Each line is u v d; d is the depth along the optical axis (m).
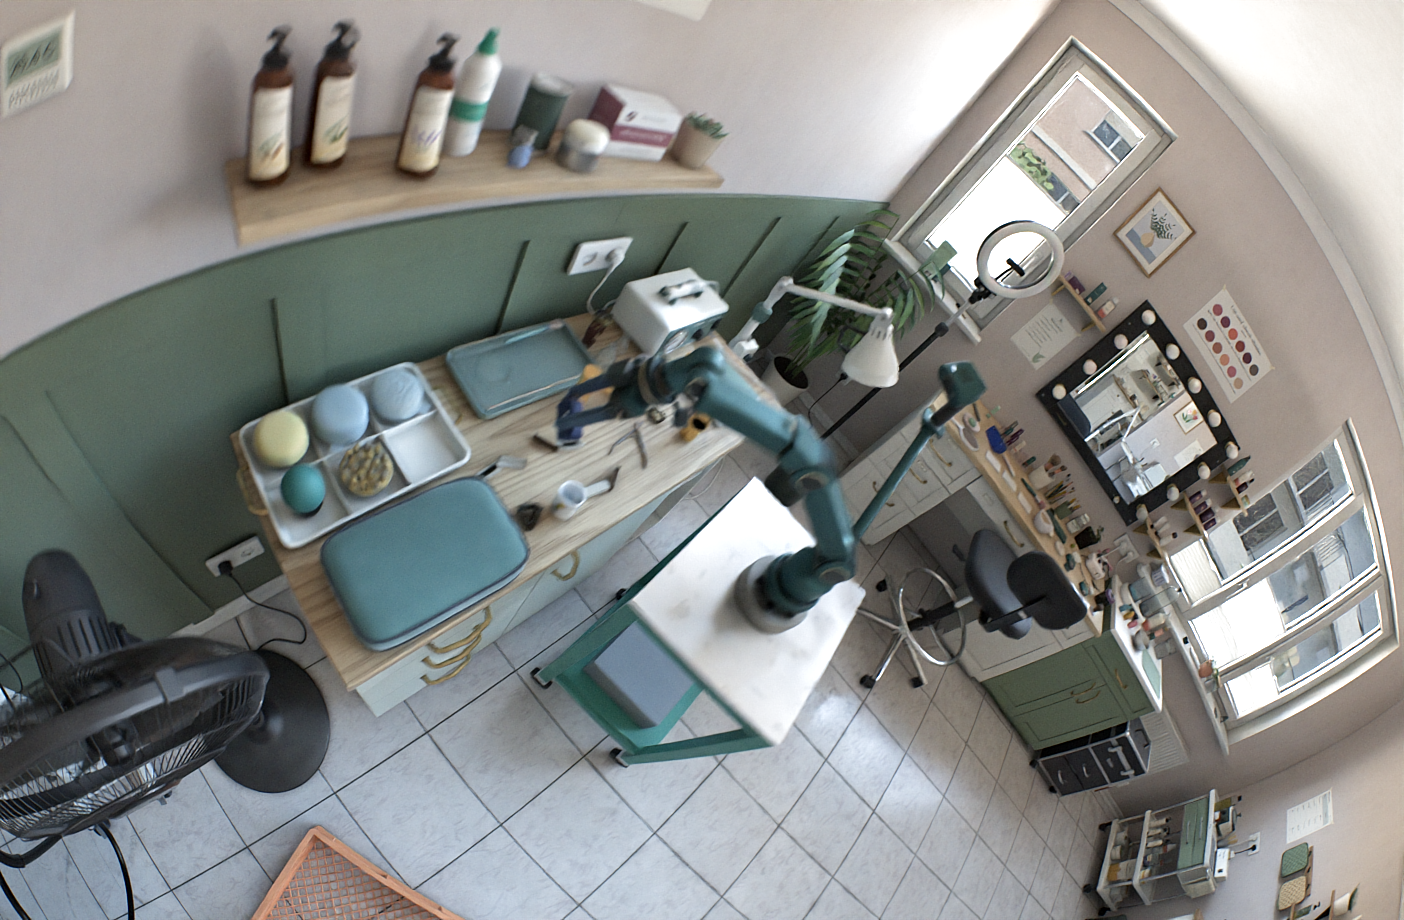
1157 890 1.526
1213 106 1.055
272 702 0.976
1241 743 1.584
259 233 0.374
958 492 2.435
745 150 1.134
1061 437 2.052
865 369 1.367
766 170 1.278
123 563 0.616
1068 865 1.870
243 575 1.013
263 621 1.105
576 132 0.626
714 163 1.105
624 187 0.742
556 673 1.263
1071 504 2.033
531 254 0.951
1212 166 1.176
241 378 0.640
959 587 2.618
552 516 0.894
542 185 0.624
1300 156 0.758
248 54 0.305
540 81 0.576
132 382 0.455
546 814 1.216
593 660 1.276
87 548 0.508
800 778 1.630
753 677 0.882
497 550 0.735
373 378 0.829
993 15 1.158
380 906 0.836
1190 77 1.068
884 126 1.465
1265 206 1.064
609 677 1.243
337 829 0.912
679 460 1.110
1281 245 1.067
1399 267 0.448
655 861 1.259
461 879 0.995
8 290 0.197
